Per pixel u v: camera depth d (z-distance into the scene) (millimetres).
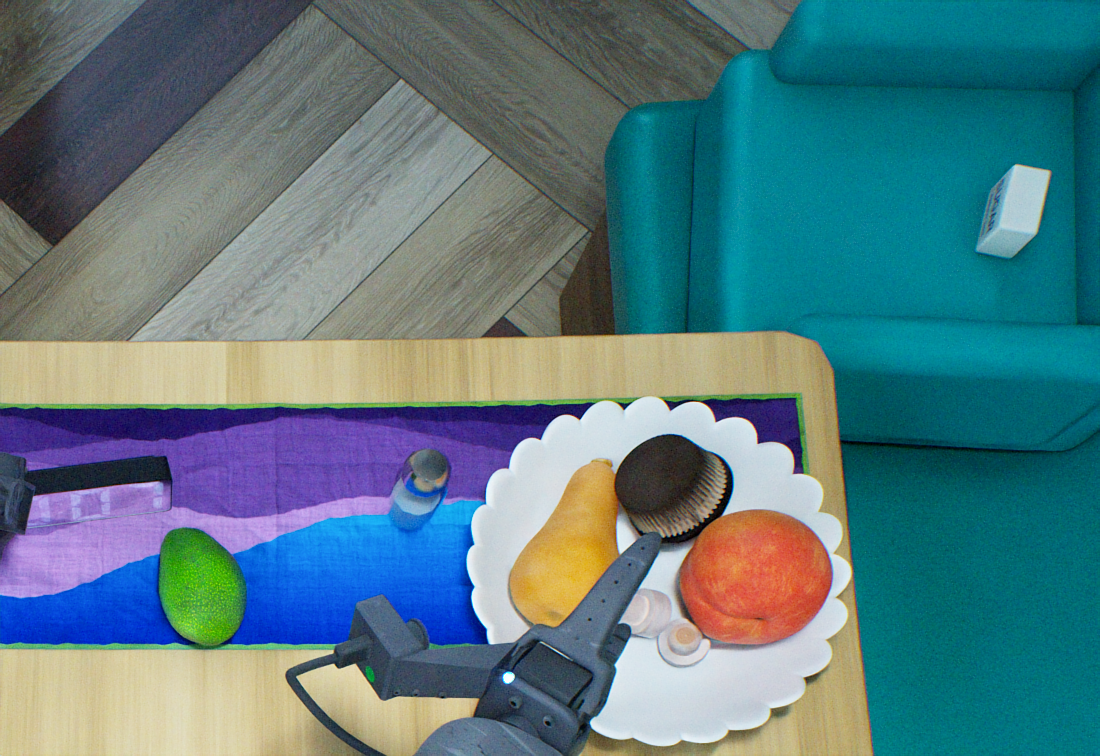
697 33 2022
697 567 985
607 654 796
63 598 1070
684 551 1057
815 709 1041
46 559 1078
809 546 966
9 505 881
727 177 1347
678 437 1012
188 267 1962
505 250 1957
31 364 1115
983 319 1300
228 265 1962
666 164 1465
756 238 1323
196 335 1940
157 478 1028
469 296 1943
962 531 1372
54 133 2012
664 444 1017
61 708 1052
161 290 1956
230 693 1052
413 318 1938
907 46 1307
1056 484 1380
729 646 1038
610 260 1504
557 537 998
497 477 1026
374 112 2008
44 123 2016
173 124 2011
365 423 1097
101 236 1976
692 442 1004
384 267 1956
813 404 1093
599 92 2006
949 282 1309
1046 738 1326
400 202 1977
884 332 1229
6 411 1106
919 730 1330
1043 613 1352
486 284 1947
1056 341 1223
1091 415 1295
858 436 1358
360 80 2020
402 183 1983
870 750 1033
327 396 1104
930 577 1362
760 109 1352
